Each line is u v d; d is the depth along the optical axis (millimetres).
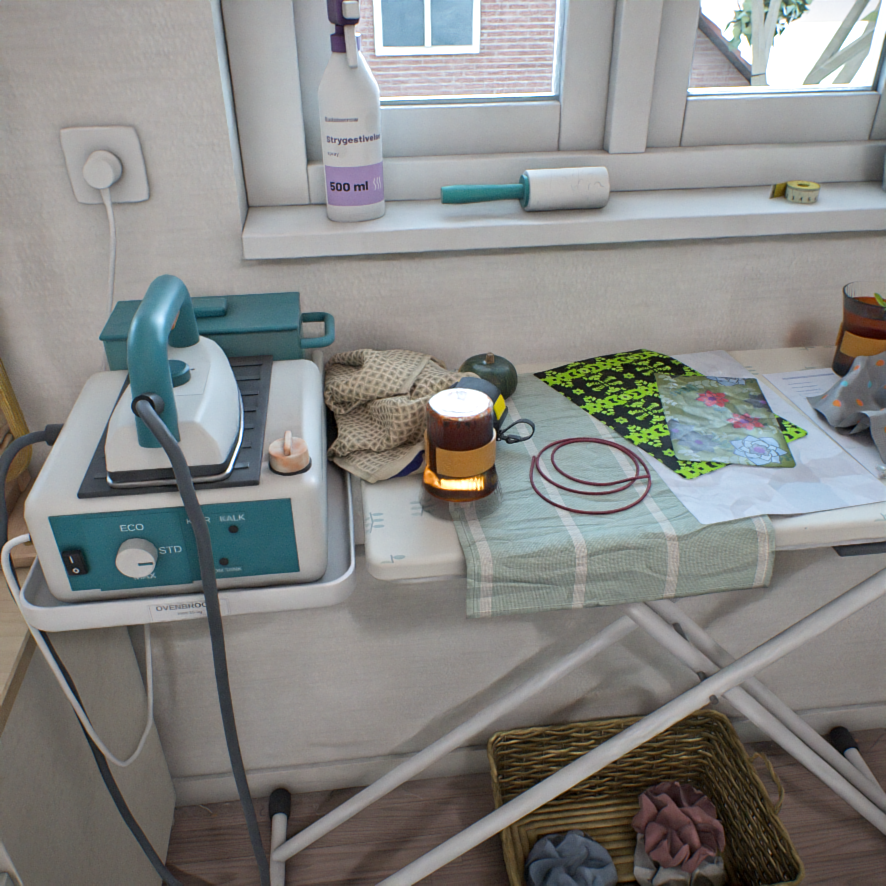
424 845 1478
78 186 940
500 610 789
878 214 1057
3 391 947
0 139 913
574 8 1019
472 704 1509
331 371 998
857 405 966
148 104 912
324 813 1532
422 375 942
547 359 1145
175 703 1415
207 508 703
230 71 982
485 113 1073
